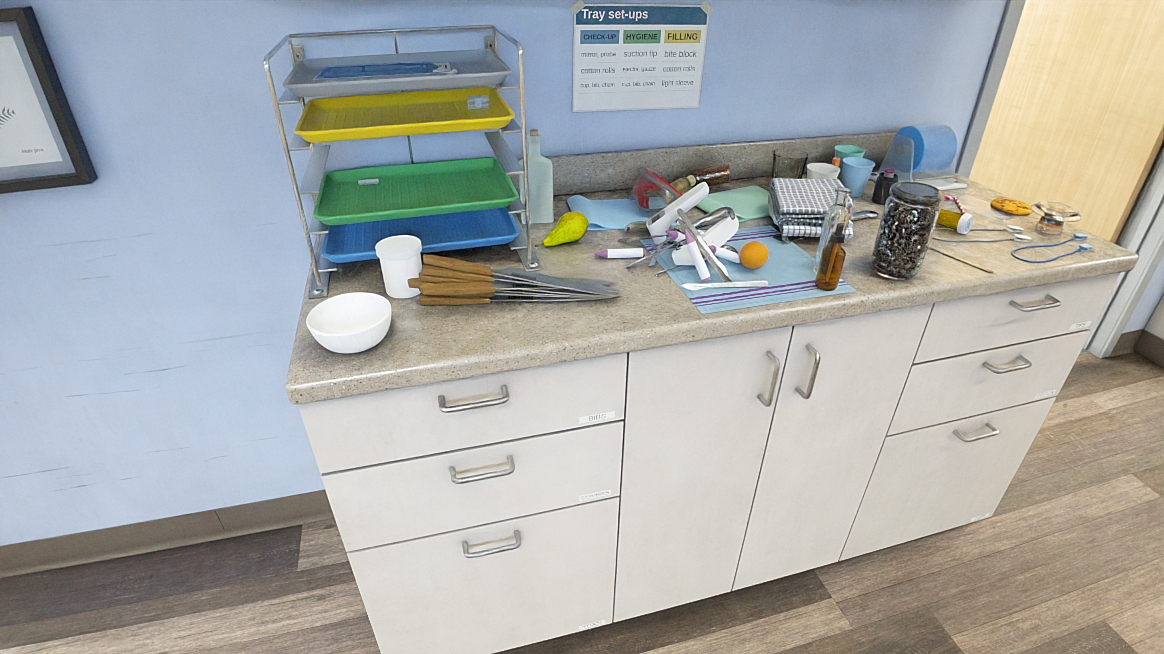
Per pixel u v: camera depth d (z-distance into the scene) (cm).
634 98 136.9
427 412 93.3
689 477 118.4
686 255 107.8
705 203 134.4
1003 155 268.4
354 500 98.7
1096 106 226.3
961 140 167.8
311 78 102.6
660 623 149.8
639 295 103.1
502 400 91.5
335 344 84.9
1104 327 241.4
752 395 110.9
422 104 115.2
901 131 148.1
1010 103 260.8
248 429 155.2
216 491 162.6
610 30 127.8
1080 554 164.7
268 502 168.8
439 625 122.2
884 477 137.6
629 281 107.2
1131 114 214.8
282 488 168.0
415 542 107.6
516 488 107.2
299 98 90.8
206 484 160.5
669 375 102.7
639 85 135.7
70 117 108.2
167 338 136.9
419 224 119.9
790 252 117.1
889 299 104.6
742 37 136.2
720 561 137.2
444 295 100.0
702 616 151.3
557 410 100.2
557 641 145.8
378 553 106.6
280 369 148.8
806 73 144.9
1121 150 220.3
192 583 157.4
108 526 159.1
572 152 139.9
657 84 136.6
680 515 124.0
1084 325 128.6
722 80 140.3
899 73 151.5
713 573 139.1
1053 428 209.0
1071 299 122.5
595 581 128.3
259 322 141.0
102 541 160.6
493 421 97.7
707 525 128.4
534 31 124.1
